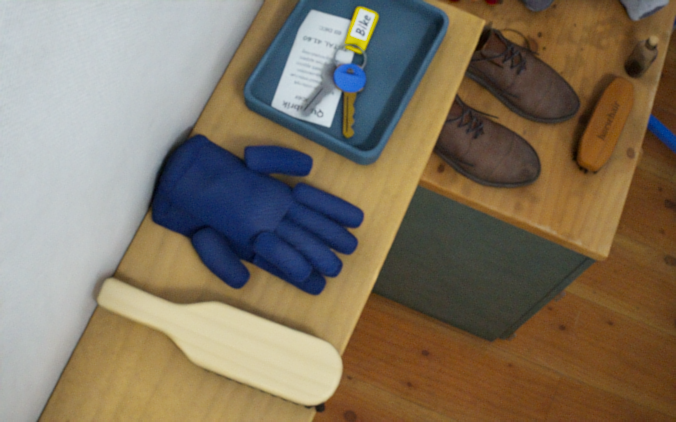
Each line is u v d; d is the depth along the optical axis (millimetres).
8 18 385
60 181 520
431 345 1989
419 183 1373
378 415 1919
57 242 553
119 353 667
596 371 1971
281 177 732
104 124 554
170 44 612
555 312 2028
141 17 541
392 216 722
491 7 1490
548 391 1950
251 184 687
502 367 1972
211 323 643
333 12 793
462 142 1323
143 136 637
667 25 1494
